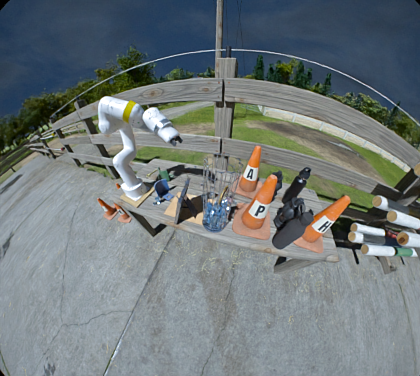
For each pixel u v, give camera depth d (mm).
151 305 652
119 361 289
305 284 755
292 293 719
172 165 946
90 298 563
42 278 482
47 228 901
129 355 345
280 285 781
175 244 1051
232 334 539
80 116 909
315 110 466
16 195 1202
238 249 1036
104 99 289
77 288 579
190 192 720
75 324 362
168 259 942
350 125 423
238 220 570
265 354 410
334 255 413
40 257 615
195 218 577
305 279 786
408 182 382
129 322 524
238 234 527
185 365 365
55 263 651
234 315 640
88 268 741
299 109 498
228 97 572
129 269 829
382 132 335
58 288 502
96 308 523
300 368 276
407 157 292
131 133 514
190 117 5478
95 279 692
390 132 302
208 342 498
